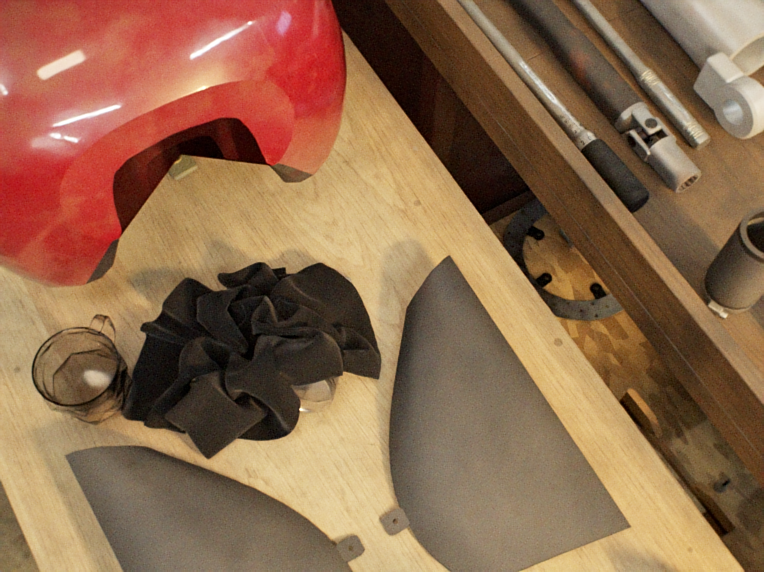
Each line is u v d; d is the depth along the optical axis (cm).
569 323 174.0
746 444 94.8
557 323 111.3
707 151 109.1
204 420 101.8
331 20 96.8
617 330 173.5
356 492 102.3
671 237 104.1
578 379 108.3
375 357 106.2
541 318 111.6
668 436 164.9
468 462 100.0
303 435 105.0
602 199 97.9
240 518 97.6
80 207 89.9
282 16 89.6
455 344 105.2
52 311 111.0
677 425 165.8
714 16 107.4
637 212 105.4
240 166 120.2
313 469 103.3
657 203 106.0
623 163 104.8
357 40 163.9
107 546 99.4
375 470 103.4
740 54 114.0
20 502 101.3
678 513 101.8
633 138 106.6
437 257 114.9
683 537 100.7
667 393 168.3
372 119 123.6
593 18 115.4
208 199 118.0
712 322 92.1
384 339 110.1
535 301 112.5
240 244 115.3
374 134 122.6
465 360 104.4
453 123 142.8
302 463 103.6
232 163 120.3
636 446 105.0
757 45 112.8
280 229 116.3
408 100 155.9
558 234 182.1
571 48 110.8
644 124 105.8
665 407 167.2
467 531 98.2
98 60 82.9
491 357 104.9
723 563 99.6
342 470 103.3
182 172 118.6
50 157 84.8
